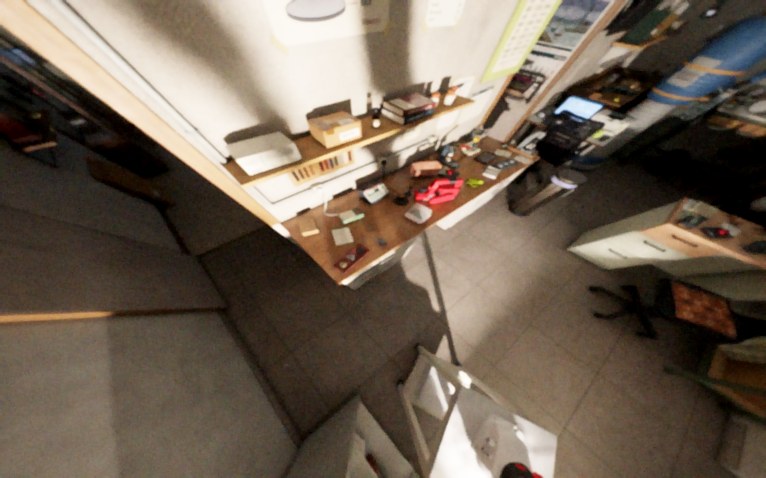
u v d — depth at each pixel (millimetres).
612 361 1426
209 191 2324
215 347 1216
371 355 1416
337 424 1074
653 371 1396
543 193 1824
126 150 2126
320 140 674
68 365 671
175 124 488
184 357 1012
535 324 1558
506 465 543
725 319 1148
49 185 1212
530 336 1508
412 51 698
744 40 1435
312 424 1205
